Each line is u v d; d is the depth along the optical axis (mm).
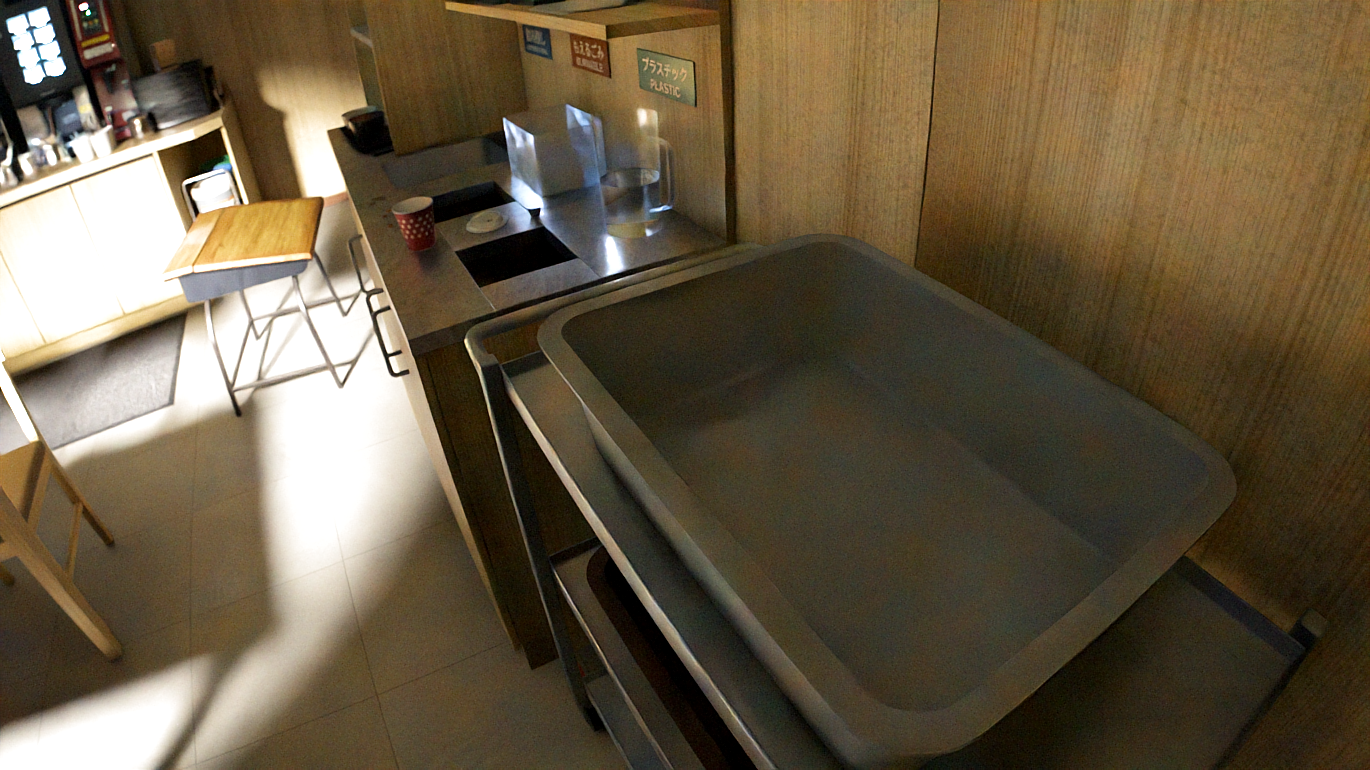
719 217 1154
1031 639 509
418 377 1041
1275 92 398
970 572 571
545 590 1043
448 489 1475
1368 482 411
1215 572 561
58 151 2406
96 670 1417
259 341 2718
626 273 1096
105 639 1410
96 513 1889
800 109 905
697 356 778
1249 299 470
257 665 1463
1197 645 483
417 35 1614
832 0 774
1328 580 456
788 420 754
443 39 1651
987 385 653
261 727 1330
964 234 733
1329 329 416
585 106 1496
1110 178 552
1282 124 402
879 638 526
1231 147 444
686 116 1134
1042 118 593
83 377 2584
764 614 396
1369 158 353
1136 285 564
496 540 1231
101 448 2168
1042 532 598
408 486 1965
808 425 745
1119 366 607
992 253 707
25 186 2316
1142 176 523
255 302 3025
